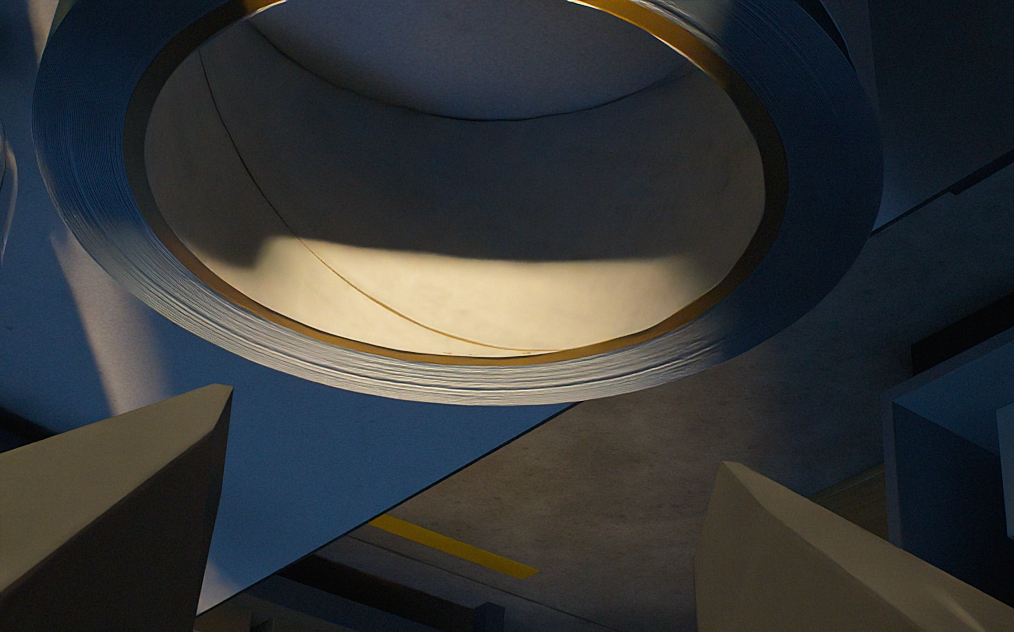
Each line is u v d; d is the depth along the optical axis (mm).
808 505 121
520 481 2291
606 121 264
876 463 2186
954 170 275
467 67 262
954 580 105
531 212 261
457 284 255
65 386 359
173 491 105
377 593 2663
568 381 253
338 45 259
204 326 246
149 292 239
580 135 266
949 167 274
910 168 275
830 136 200
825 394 2040
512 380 254
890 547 111
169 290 238
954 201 1690
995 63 251
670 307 236
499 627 2651
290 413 362
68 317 334
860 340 1930
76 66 197
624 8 183
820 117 197
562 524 2399
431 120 271
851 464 2192
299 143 257
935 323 1888
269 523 411
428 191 264
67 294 326
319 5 251
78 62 196
